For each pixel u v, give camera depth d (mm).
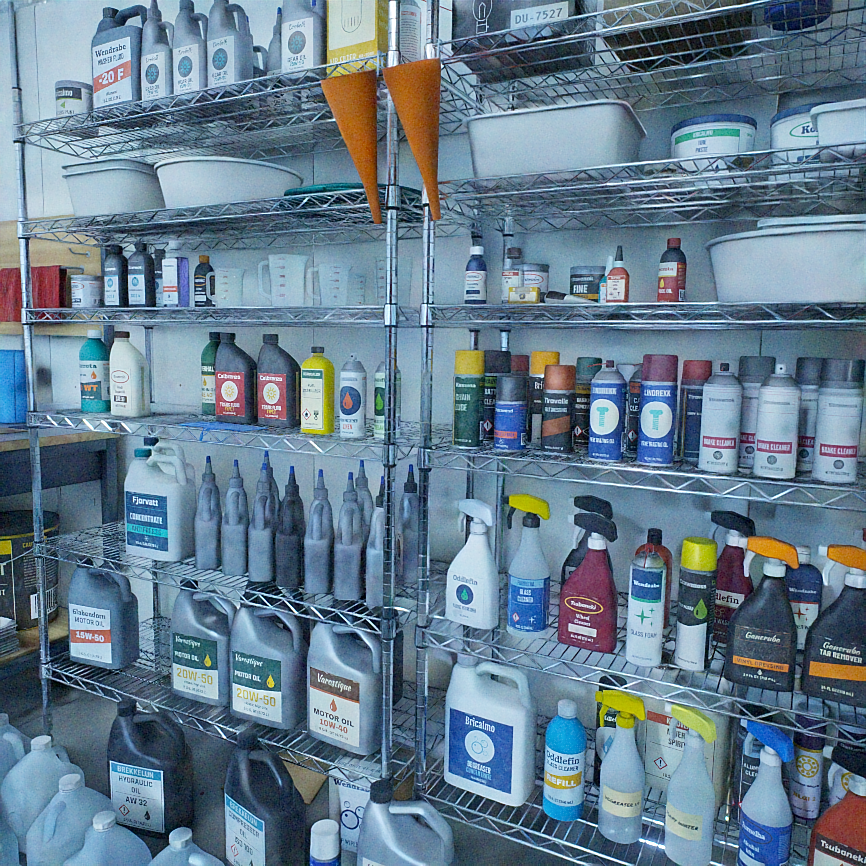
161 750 1780
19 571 2477
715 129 1389
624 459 1779
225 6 1685
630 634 1367
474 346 1870
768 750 1302
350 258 2085
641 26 1308
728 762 1538
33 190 2691
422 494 1497
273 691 1802
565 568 1608
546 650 1925
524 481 1906
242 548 1834
